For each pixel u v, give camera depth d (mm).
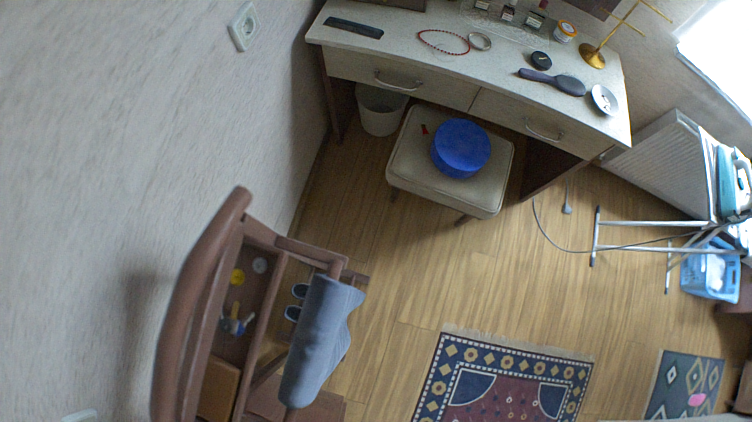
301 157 1214
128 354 451
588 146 809
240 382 408
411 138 1039
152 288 509
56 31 179
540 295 1353
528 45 758
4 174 174
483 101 821
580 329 1315
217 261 379
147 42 324
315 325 497
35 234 233
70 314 304
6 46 127
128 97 334
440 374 1271
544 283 1365
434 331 1320
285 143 1003
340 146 1495
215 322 397
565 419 1204
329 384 1265
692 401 1141
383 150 1493
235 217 376
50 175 241
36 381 228
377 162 1480
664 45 647
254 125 753
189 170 546
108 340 393
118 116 328
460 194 1006
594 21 736
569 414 1210
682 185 1129
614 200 1462
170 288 573
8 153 173
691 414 1142
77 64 228
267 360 1282
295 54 826
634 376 1245
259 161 854
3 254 186
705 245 1173
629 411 1199
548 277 1371
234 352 428
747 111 583
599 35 777
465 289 1360
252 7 510
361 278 1332
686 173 1034
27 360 217
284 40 727
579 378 1251
